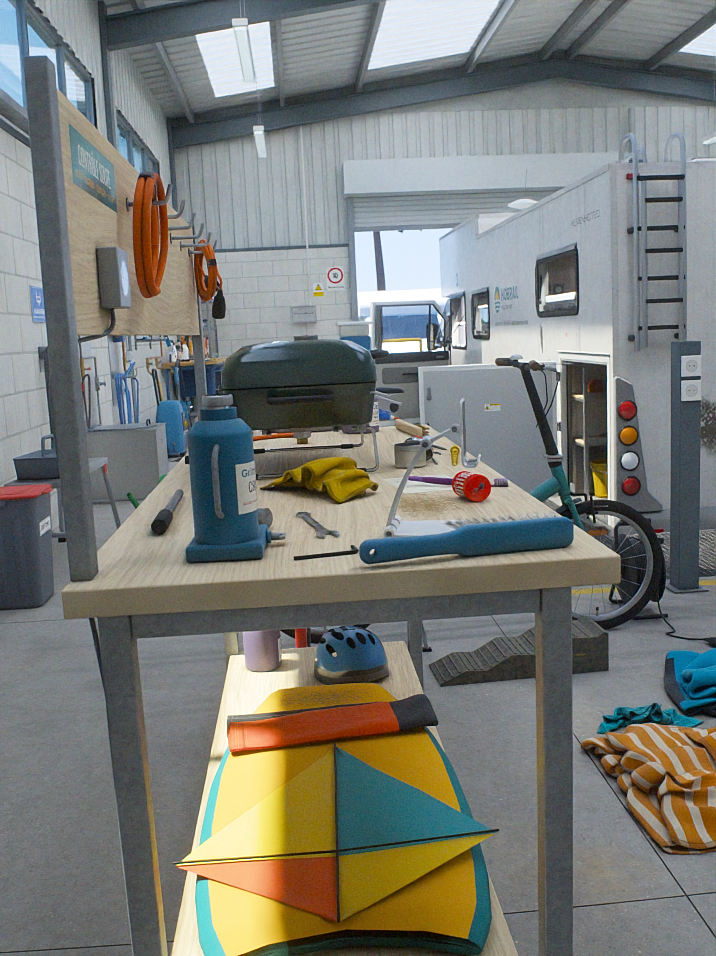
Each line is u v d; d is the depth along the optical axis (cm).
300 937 139.4
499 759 246.7
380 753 197.6
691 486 383.5
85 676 323.4
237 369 183.1
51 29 668.1
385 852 157.9
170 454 950.8
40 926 182.7
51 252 107.3
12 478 506.6
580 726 264.3
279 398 180.9
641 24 1198.7
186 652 344.0
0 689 314.1
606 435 596.5
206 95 1235.0
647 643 329.4
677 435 382.4
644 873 191.3
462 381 603.0
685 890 184.5
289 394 184.6
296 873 153.8
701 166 490.0
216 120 1307.1
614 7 1126.8
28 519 403.2
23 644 361.4
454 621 365.7
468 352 924.8
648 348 502.9
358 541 128.1
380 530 134.5
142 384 952.6
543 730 120.7
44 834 218.2
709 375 507.5
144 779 118.0
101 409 747.5
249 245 1355.1
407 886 149.1
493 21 1133.7
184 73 1116.8
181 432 918.4
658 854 198.1
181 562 120.8
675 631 340.4
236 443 118.8
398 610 117.2
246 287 1359.1
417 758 194.8
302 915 142.7
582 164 1319.9
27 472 459.4
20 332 535.8
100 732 275.7
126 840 118.9
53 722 284.5
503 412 605.6
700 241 496.0
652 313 500.1
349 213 1343.4
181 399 1248.5
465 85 1326.5
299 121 1318.6
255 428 186.1
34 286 567.9
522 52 1325.4
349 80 1299.3
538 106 1353.9
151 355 1023.0
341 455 218.9
